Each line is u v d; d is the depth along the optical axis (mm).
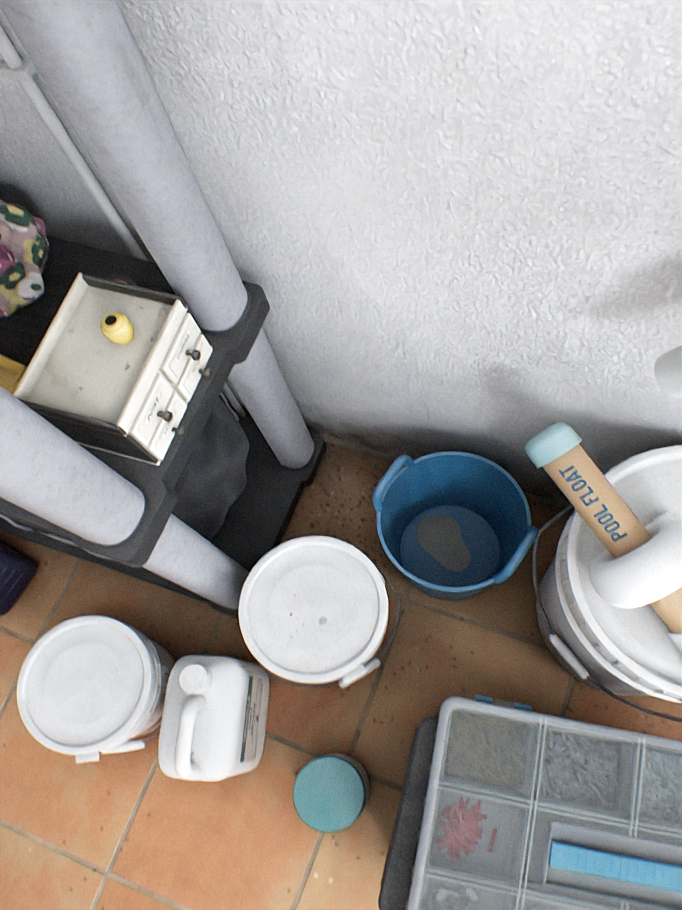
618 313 782
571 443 841
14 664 1421
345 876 1224
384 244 808
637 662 875
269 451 1445
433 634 1349
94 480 711
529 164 624
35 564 1469
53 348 809
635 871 854
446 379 1081
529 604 1349
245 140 722
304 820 1152
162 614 1423
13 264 883
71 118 590
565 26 488
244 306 908
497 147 618
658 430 993
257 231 875
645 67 496
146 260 966
